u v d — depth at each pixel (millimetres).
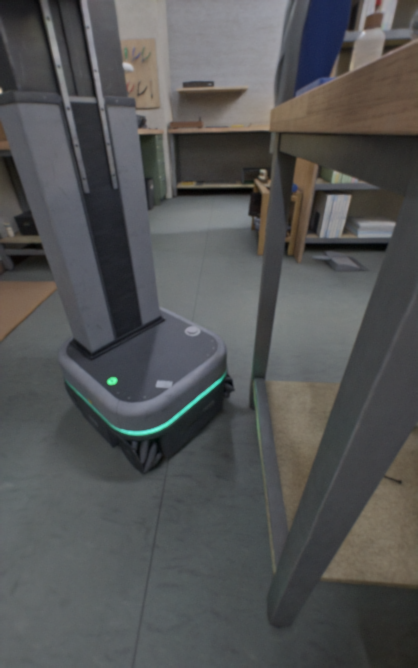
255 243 2382
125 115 643
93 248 701
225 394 927
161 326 944
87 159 618
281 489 603
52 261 711
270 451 675
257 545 650
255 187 2491
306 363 1149
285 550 413
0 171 1963
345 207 1954
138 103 3498
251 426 911
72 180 612
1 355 1240
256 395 820
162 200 3997
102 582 603
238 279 1814
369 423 204
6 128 567
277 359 1174
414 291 148
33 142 539
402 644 520
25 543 664
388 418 200
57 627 549
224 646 524
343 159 251
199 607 567
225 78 3821
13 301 1625
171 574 611
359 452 224
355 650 516
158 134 3430
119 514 710
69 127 570
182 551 644
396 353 169
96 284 745
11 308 1559
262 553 637
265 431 720
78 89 561
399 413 197
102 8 545
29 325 1432
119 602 576
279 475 628
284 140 502
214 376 809
